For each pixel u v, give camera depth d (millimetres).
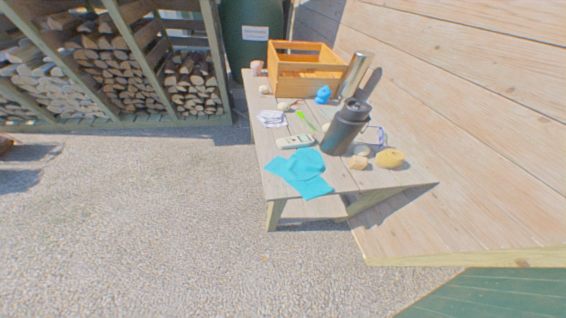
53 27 1071
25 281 893
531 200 406
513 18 400
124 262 979
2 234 1031
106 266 961
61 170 1364
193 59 1592
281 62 740
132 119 1703
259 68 1032
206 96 1640
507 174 439
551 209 380
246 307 885
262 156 603
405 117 693
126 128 1747
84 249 1009
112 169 1405
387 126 785
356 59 722
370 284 991
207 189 1341
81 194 1239
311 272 1011
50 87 1379
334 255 1083
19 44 1397
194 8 1594
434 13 553
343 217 1101
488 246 492
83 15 1268
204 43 1847
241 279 964
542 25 364
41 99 1459
